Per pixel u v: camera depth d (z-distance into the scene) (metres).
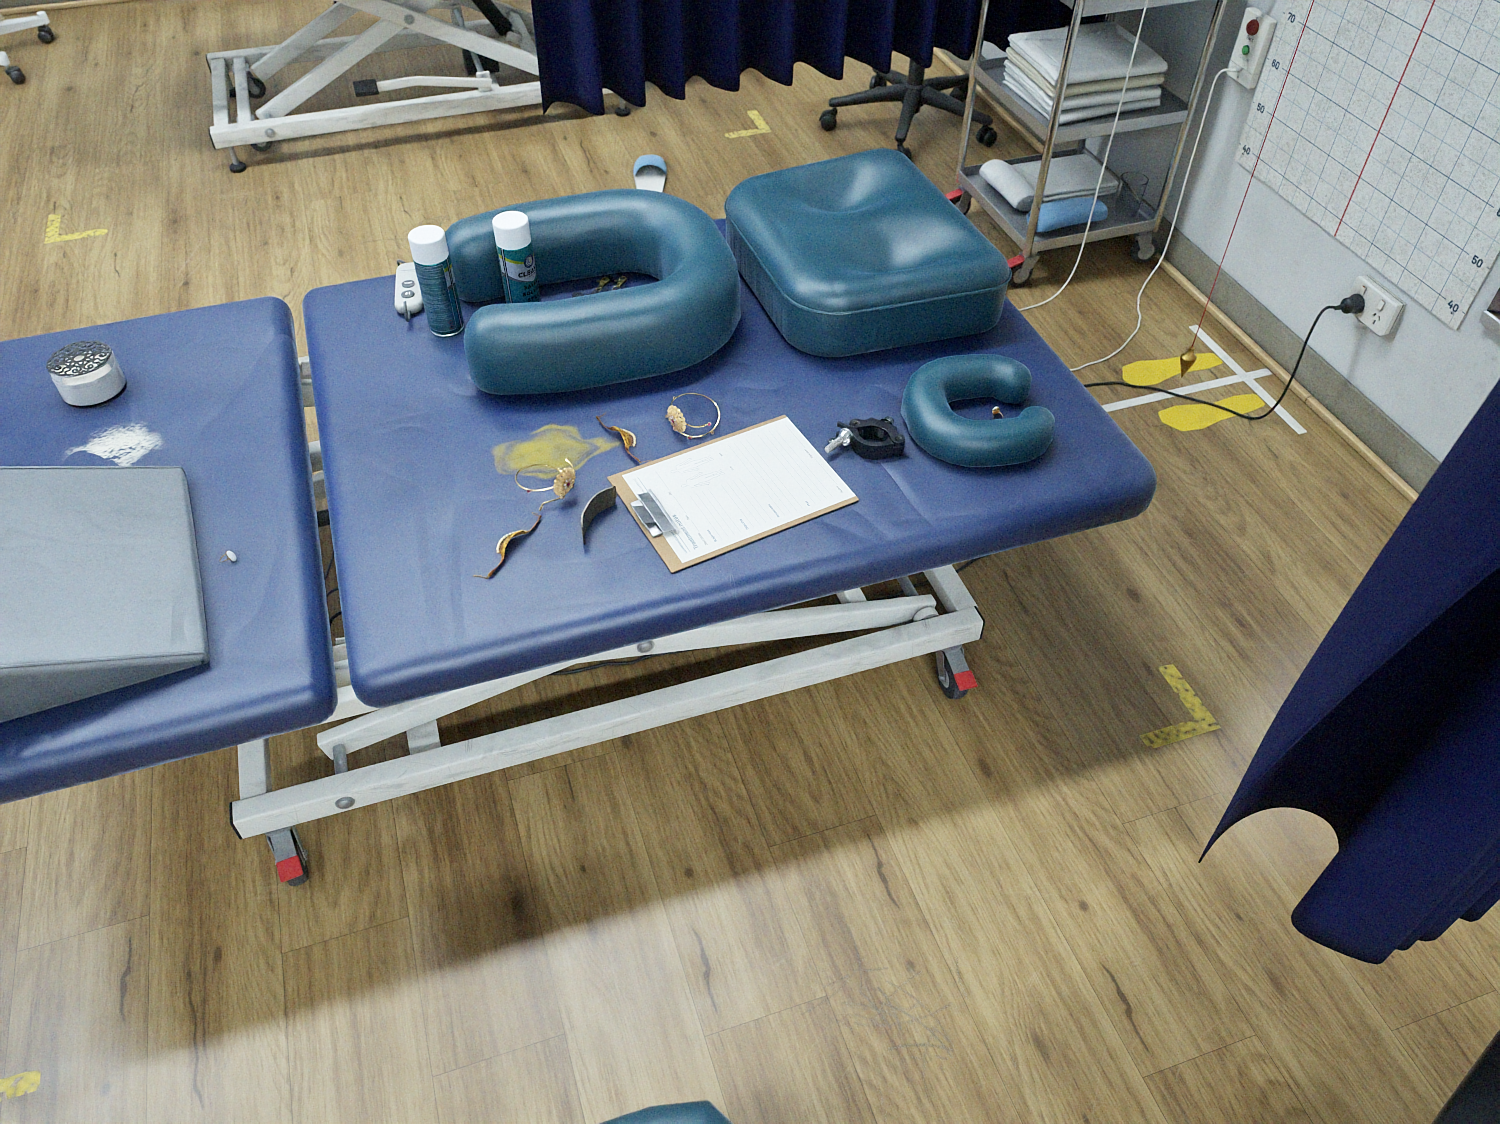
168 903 1.810
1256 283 2.787
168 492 1.709
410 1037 1.669
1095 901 1.822
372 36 3.360
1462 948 1.772
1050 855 1.877
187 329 2.052
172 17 4.182
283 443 1.843
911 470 1.805
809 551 1.684
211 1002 1.703
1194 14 2.775
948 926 1.791
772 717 2.063
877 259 2.049
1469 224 2.191
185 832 1.896
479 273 2.047
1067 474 1.802
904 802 1.944
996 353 2.017
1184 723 2.058
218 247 3.122
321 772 1.978
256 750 1.823
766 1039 1.670
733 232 2.131
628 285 2.154
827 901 1.819
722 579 1.646
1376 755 1.310
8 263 3.061
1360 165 2.402
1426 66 2.200
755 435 1.850
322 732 1.846
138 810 1.924
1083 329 2.885
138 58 3.941
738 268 2.162
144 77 3.840
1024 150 3.527
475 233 2.021
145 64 3.909
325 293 2.133
